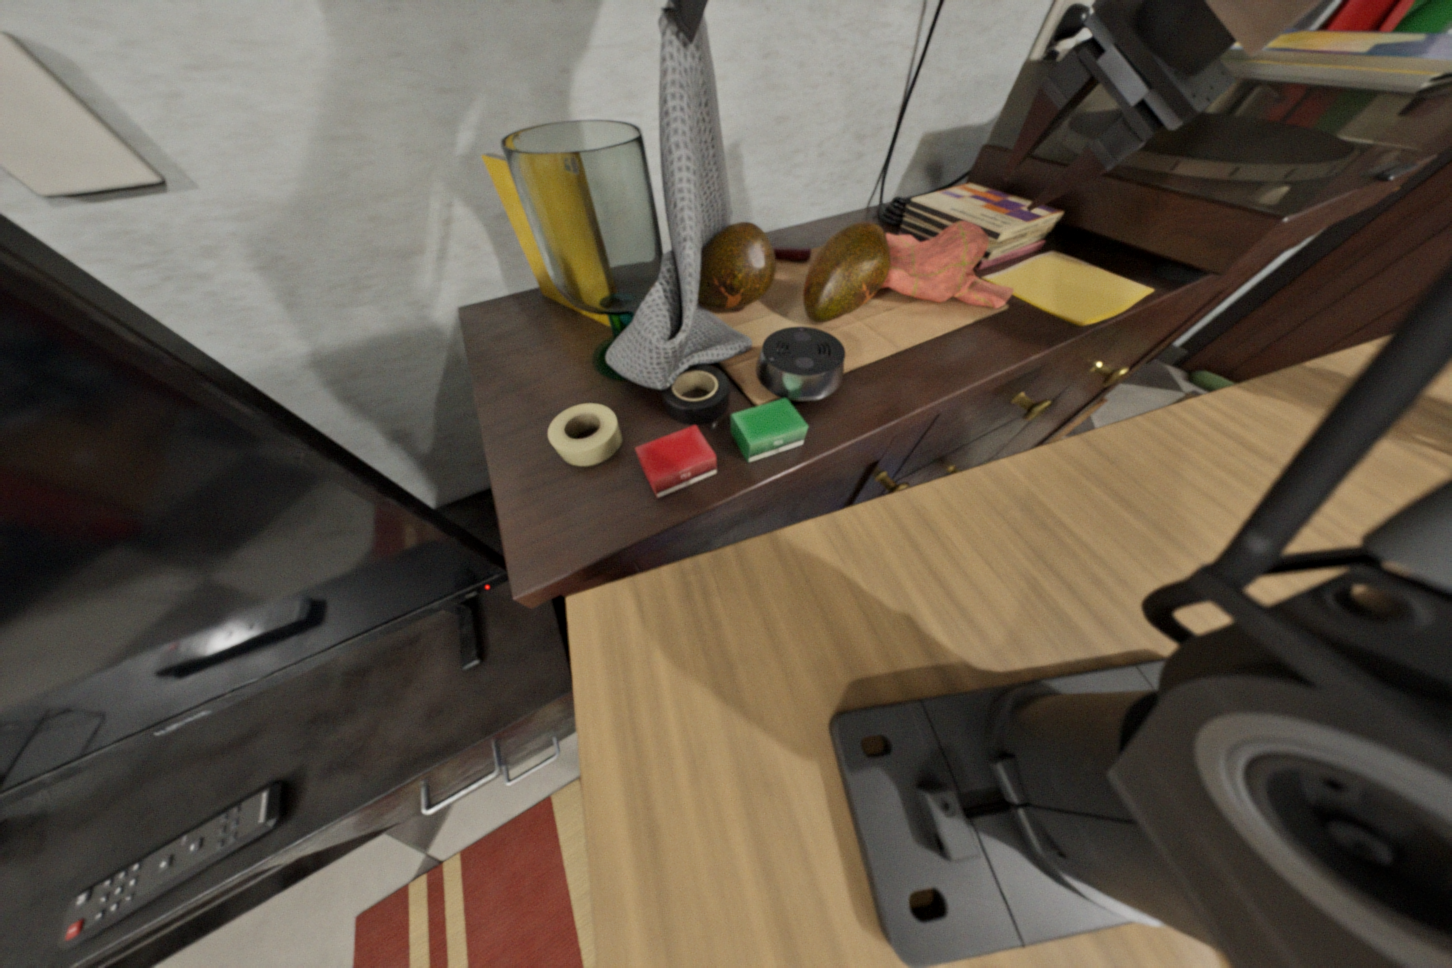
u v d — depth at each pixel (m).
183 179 0.270
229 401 0.201
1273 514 0.061
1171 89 0.216
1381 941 0.054
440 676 0.451
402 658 0.464
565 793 0.757
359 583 0.353
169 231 0.284
